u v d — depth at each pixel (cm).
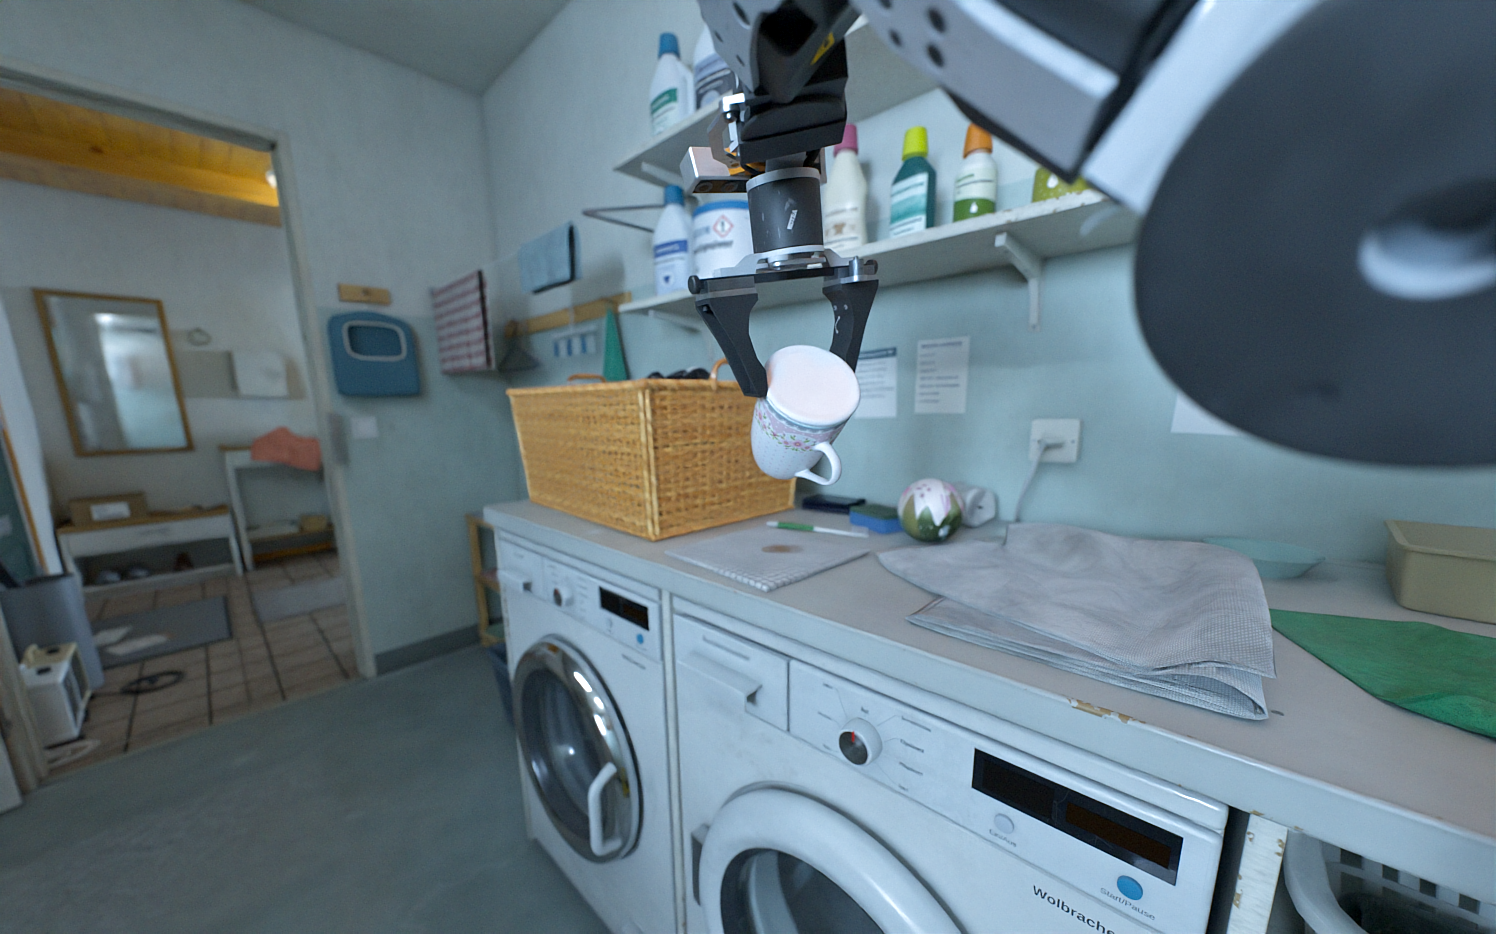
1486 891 26.6
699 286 37.3
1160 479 83.2
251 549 387.0
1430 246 10.5
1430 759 32.0
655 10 144.2
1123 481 86.5
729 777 72.5
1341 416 11.5
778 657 62.0
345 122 190.6
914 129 88.2
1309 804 30.7
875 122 106.3
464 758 167.4
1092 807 40.3
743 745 69.3
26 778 155.2
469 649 242.3
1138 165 12.6
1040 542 67.3
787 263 38.4
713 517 93.8
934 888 52.9
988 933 48.6
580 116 175.5
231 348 366.7
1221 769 33.3
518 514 108.4
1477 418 10.1
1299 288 11.0
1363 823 29.3
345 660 233.6
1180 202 11.7
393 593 220.2
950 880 50.5
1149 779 37.8
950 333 102.3
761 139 31.3
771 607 59.1
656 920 93.8
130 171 267.1
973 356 100.0
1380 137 9.3
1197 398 13.4
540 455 122.6
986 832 46.8
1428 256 10.6
